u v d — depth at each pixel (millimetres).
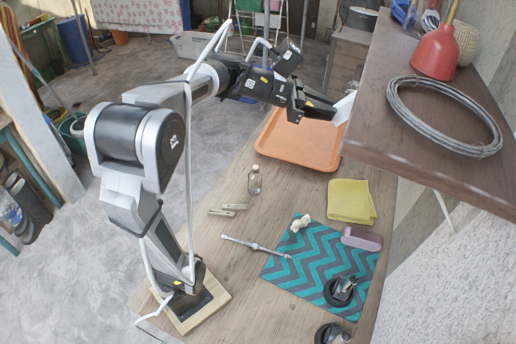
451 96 278
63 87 2888
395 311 440
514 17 245
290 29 3823
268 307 548
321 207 725
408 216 582
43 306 1186
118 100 2554
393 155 202
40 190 1744
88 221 1572
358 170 820
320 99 478
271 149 877
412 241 500
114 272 1354
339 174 808
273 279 589
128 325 1169
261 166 829
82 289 1275
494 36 310
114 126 233
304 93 449
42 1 2714
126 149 236
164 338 1139
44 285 1267
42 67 3203
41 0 2693
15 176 1374
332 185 741
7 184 1337
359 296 555
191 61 3143
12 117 1088
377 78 296
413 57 331
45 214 1505
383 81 292
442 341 254
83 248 1443
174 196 1712
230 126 2203
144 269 1375
